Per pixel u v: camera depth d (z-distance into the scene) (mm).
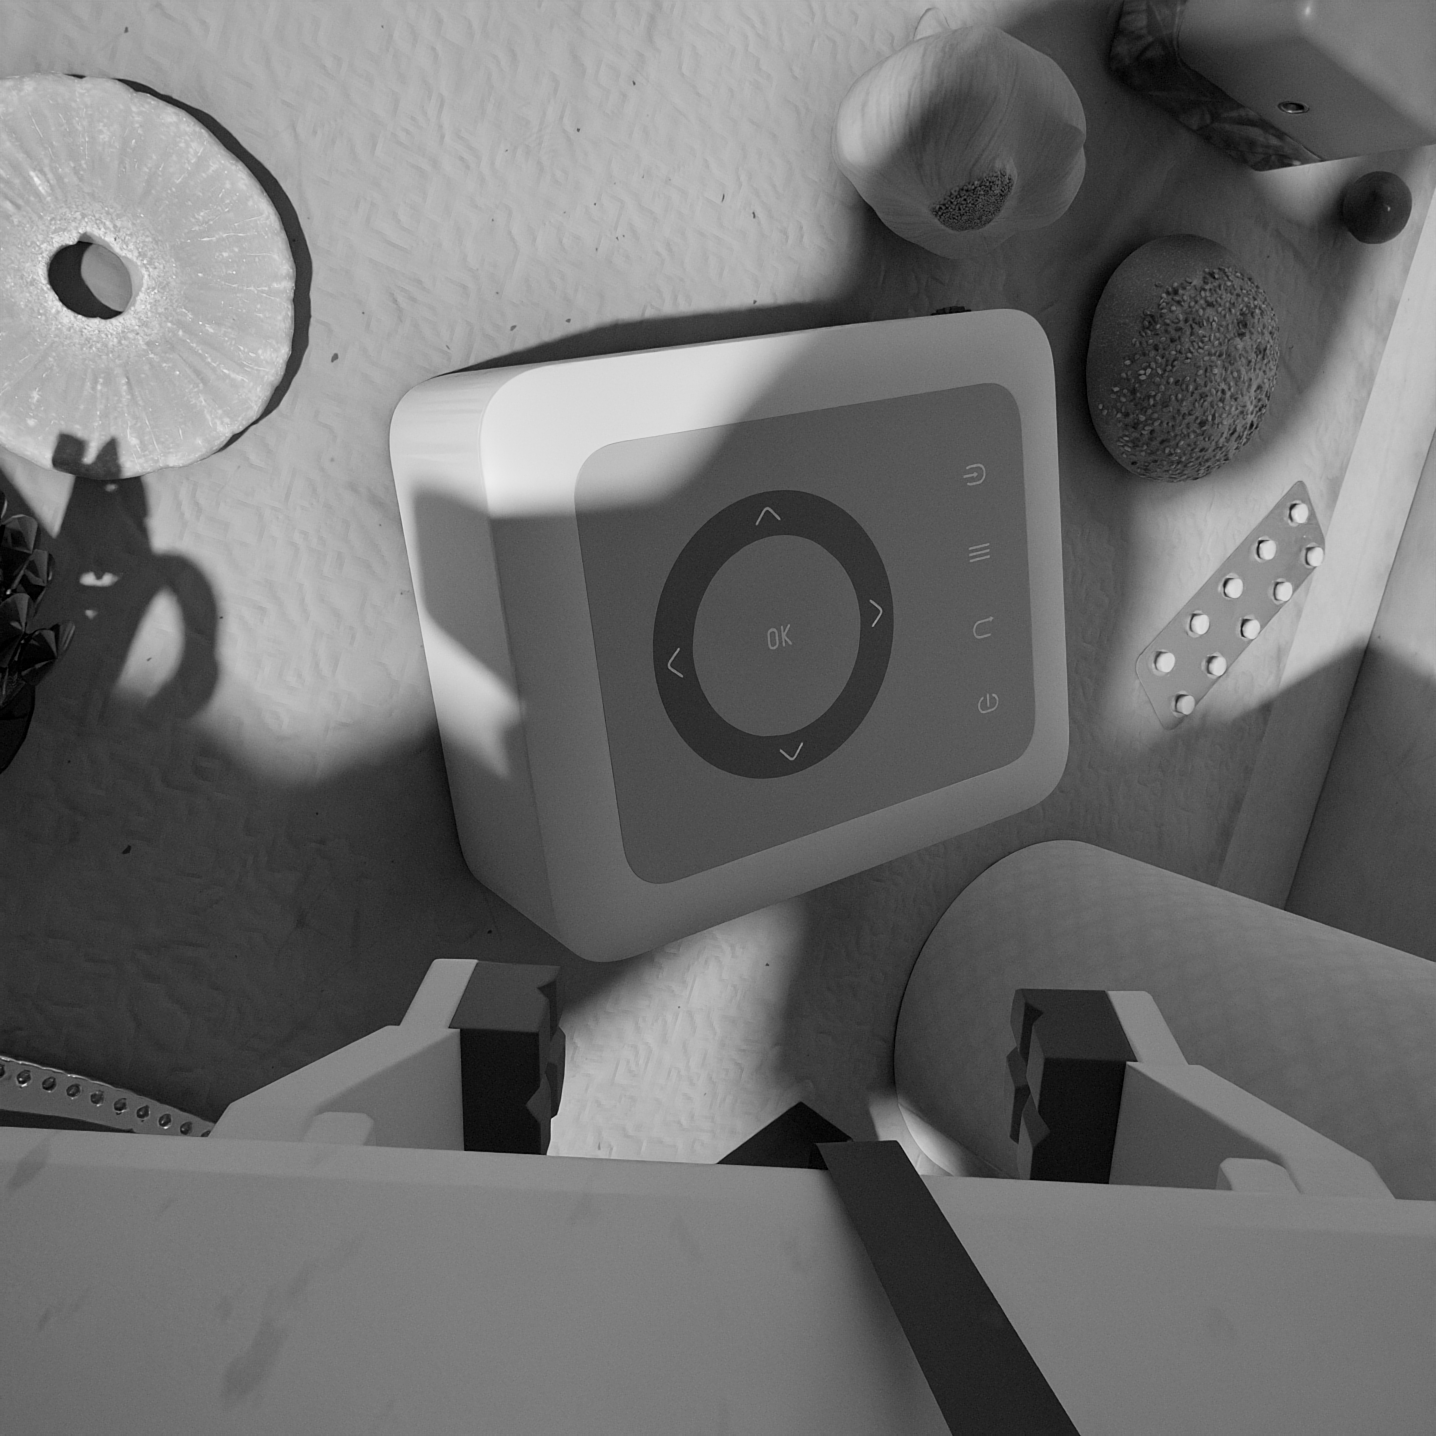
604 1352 85
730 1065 401
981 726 343
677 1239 95
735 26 340
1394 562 536
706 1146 401
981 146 326
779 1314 88
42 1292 88
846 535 309
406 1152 104
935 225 353
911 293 384
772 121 351
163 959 307
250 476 298
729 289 353
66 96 258
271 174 289
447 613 303
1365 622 532
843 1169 101
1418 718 514
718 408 286
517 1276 91
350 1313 87
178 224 272
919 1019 425
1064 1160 139
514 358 325
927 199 337
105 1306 87
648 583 284
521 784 289
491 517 267
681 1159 397
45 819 288
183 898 307
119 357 271
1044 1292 91
